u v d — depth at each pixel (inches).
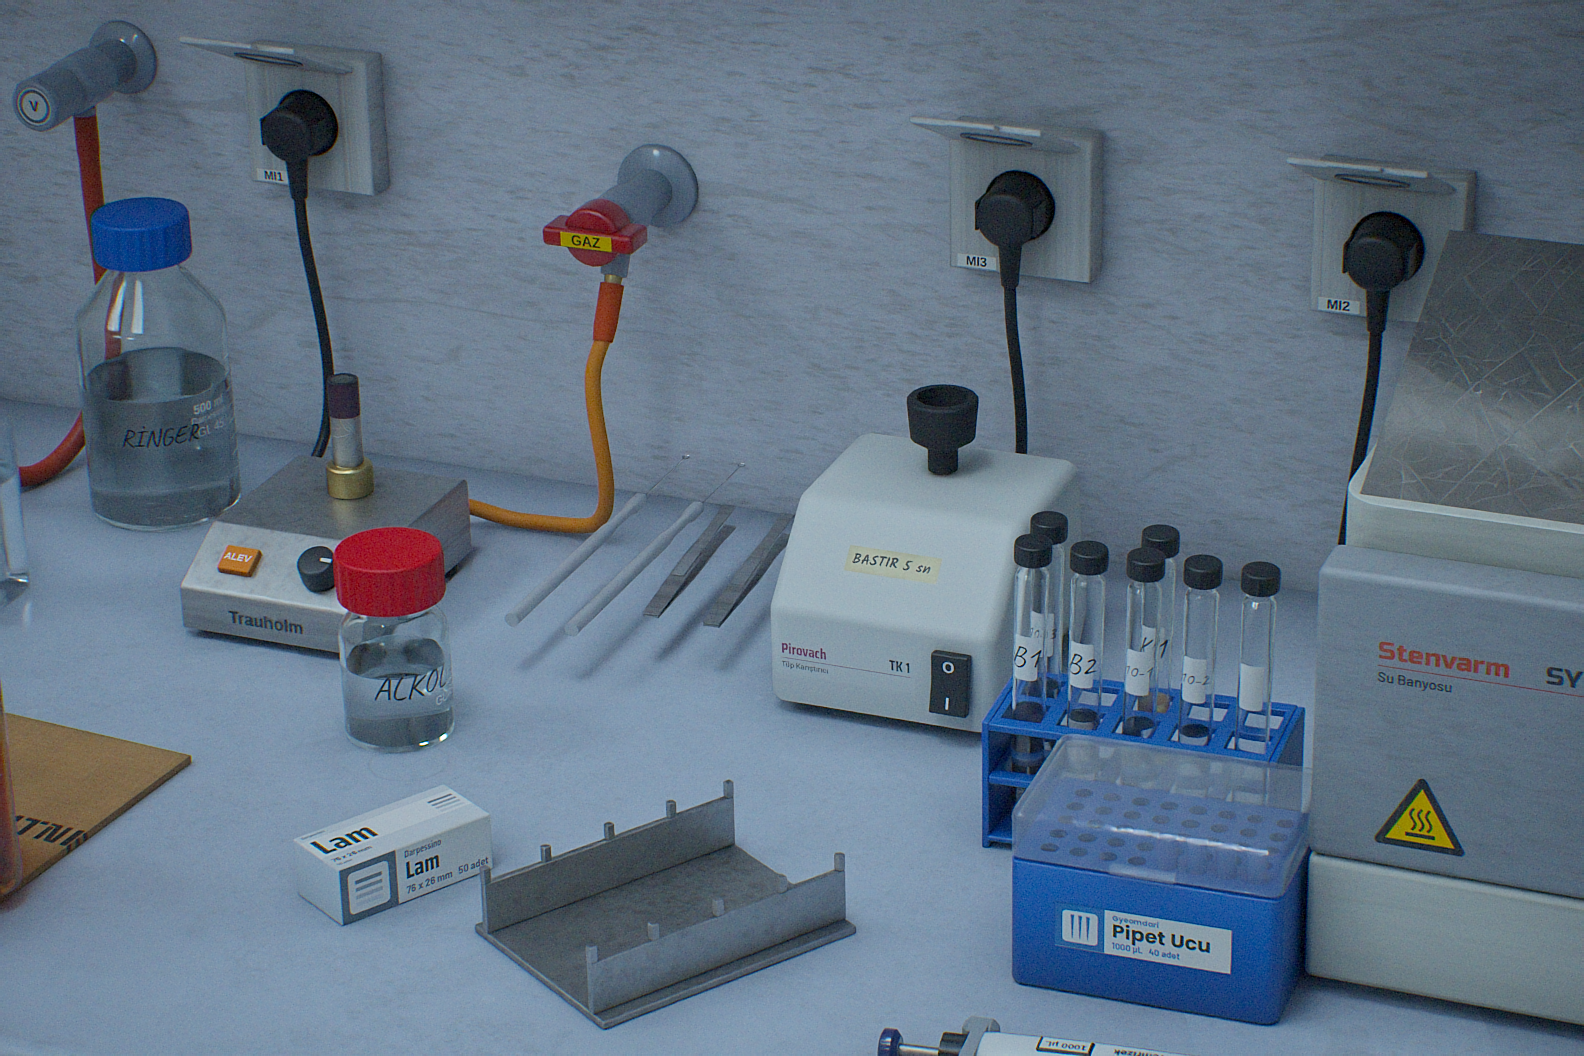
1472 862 67.80
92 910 73.65
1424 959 68.91
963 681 78.16
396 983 71.03
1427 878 68.29
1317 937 69.56
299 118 88.13
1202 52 81.28
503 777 78.11
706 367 88.75
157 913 73.50
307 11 89.05
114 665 83.02
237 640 83.99
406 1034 69.44
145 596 86.08
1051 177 82.78
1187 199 82.70
